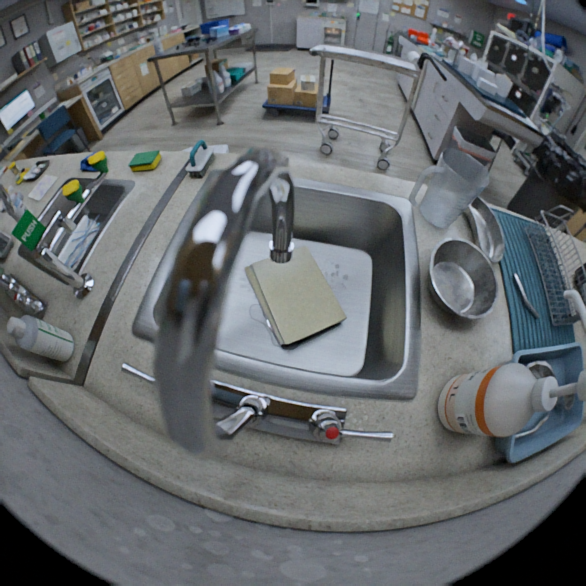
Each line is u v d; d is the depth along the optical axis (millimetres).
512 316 321
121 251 435
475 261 370
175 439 67
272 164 110
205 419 70
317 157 2018
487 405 166
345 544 87
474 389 204
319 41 4224
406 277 392
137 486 120
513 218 464
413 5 3056
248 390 293
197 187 529
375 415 272
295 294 532
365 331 522
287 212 216
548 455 103
